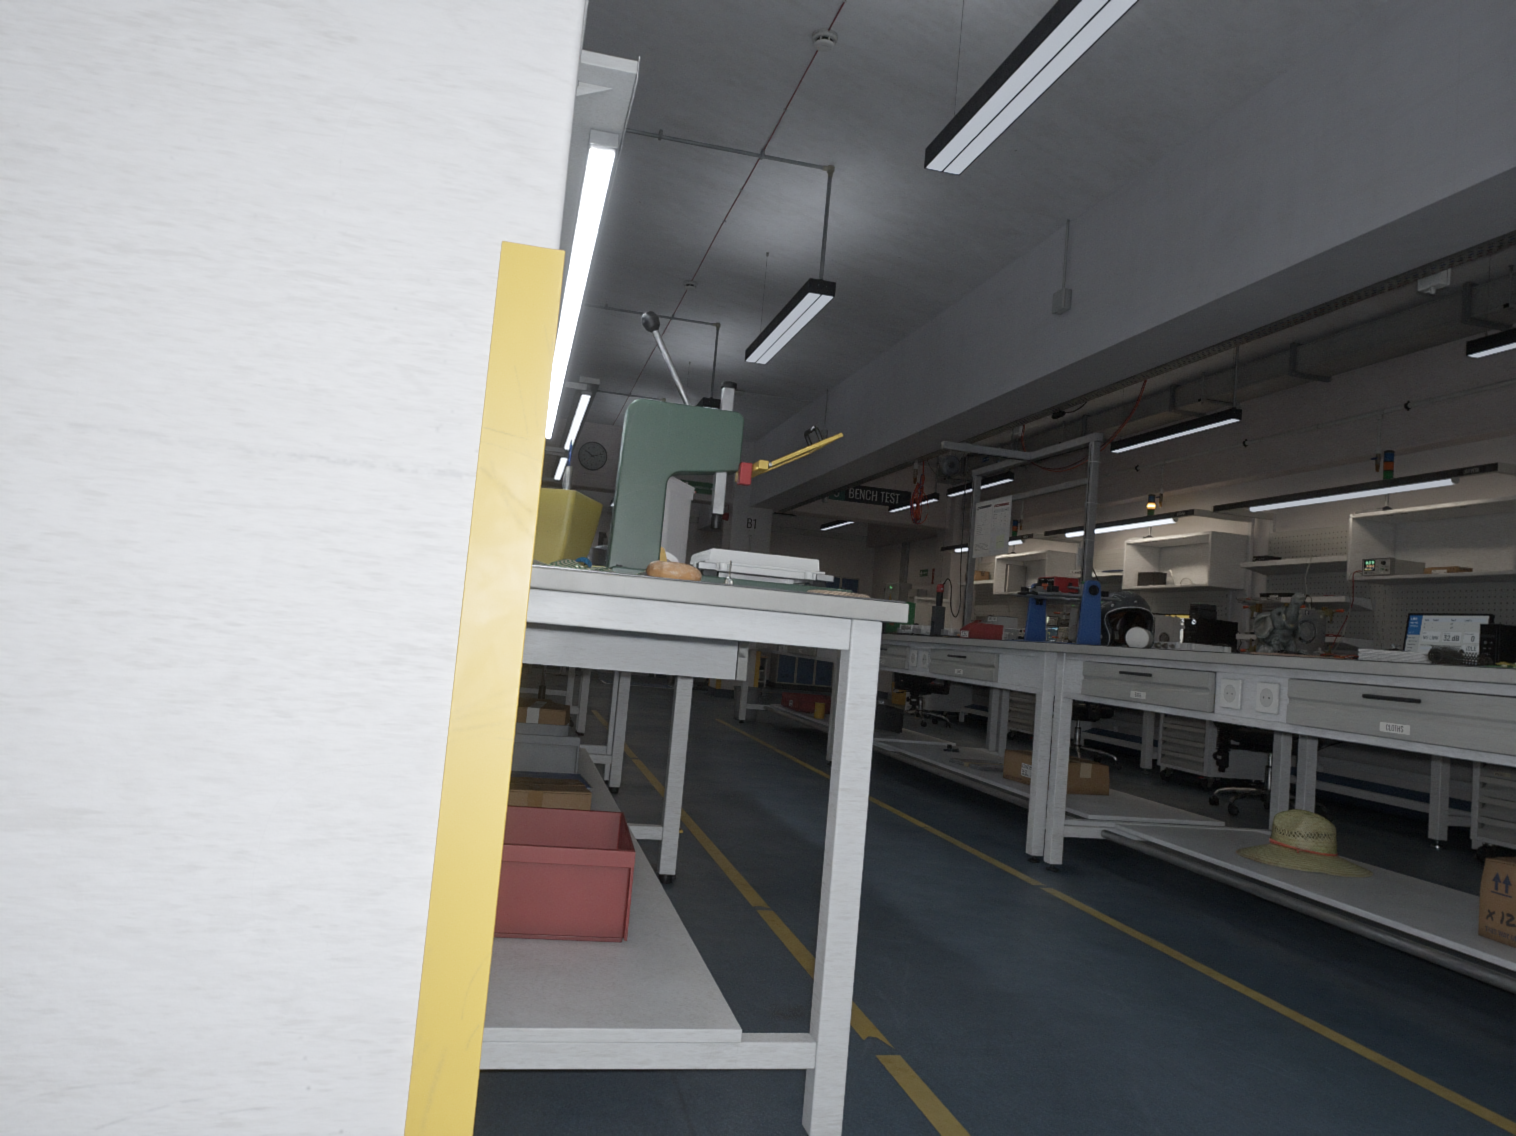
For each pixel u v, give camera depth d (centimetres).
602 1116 164.3
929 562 1450.1
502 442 89.7
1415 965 300.2
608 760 476.3
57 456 82.4
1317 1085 203.5
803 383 957.5
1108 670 360.7
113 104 84.7
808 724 777.7
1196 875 405.3
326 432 87.0
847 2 382.4
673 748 318.9
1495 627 558.7
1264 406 797.5
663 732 769.8
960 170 361.8
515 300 90.6
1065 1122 177.0
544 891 189.9
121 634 82.8
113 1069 81.1
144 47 85.4
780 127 480.6
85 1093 80.6
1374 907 284.2
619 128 174.0
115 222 84.2
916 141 482.3
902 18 389.1
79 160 83.9
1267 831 424.6
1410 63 341.7
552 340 91.1
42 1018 80.2
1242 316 445.2
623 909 192.1
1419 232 349.0
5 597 81.1
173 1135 81.8
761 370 924.2
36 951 80.4
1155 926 318.5
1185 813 440.8
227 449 85.2
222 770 83.9
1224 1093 195.4
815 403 1016.8
